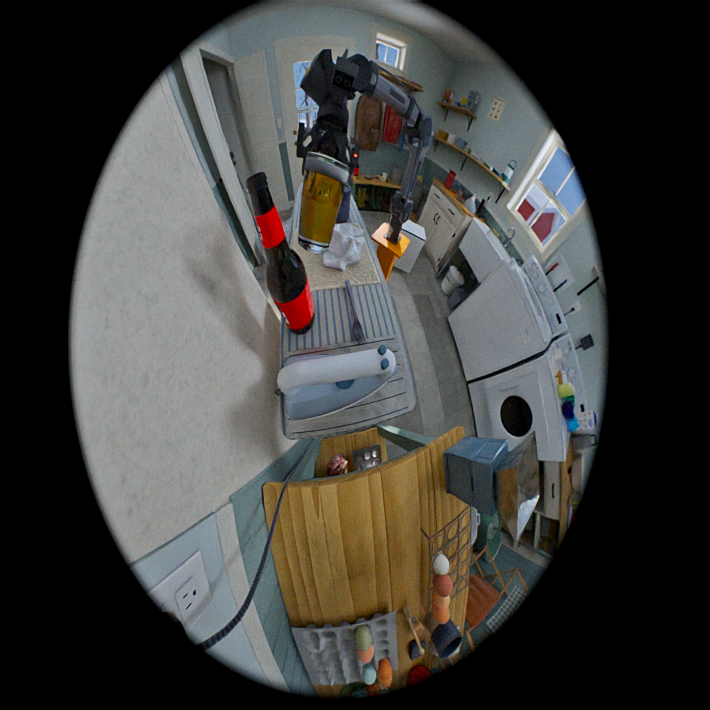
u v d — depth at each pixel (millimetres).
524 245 548
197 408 121
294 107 900
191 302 124
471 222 886
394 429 652
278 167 1465
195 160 81
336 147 170
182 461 78
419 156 271
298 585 140
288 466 398
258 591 86
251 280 306
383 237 578
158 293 72
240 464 183
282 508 210
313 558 172
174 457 70
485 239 775
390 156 1569
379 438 843
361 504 222
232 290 226
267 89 592
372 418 280
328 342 338
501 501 84
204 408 133
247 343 278
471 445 206
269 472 273
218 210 160
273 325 452
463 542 153
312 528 199
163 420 68
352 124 1187
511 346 603
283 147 1303
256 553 130
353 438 843
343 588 142
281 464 350
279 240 162
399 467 247
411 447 436
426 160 1519
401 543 183
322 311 367
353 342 337
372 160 1645
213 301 171
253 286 317
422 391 1133
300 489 229
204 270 146
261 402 311
